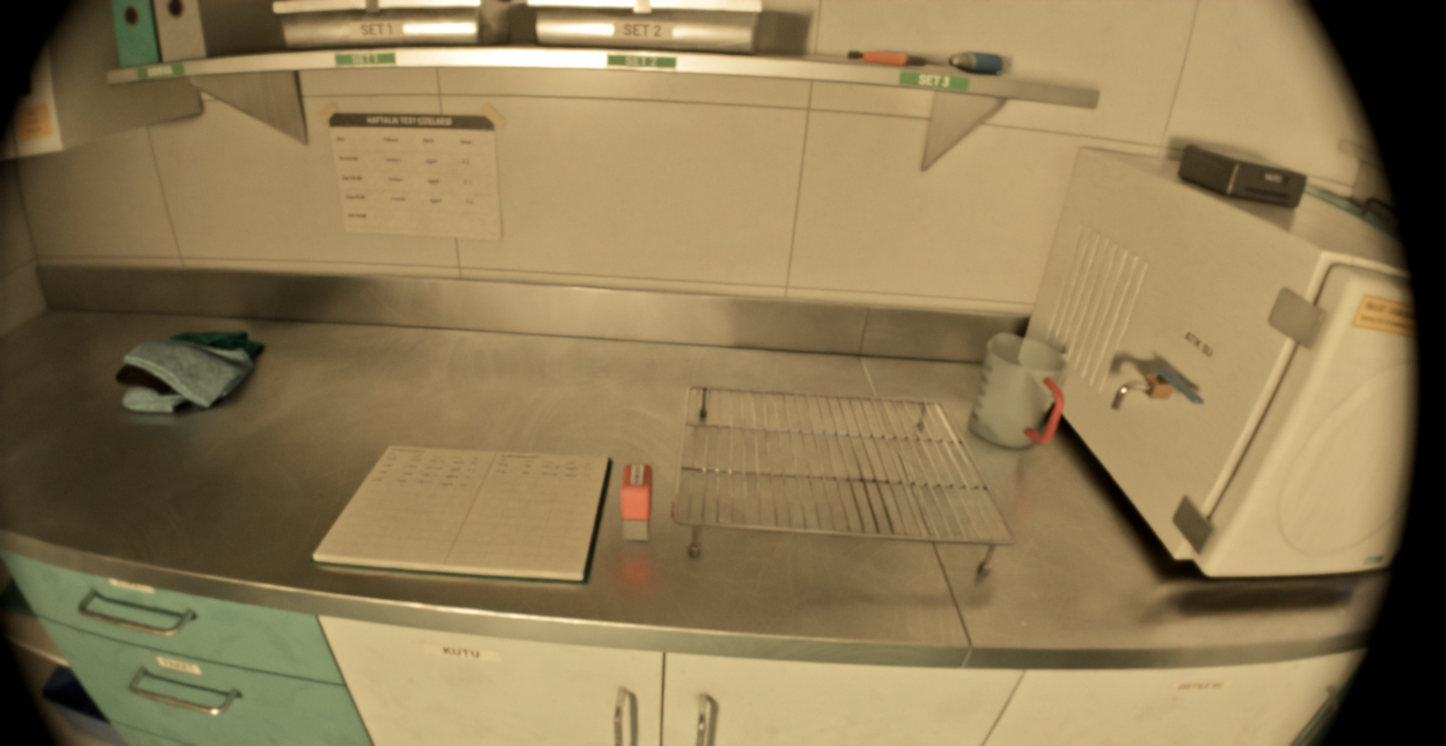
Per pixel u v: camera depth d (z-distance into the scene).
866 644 0.617
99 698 0.860
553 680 0.710
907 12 0.904
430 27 0.714
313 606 0.643
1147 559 0.721
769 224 1.077
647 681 0.700
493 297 1.157
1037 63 0.923
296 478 0.789
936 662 0.626
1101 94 0.936
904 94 0.962
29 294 1.165
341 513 0.738
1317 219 0.647
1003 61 0.771
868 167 1.021
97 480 0.751
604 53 0.691
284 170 1.071
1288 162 0.952
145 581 0.651
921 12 0.902
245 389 0.972
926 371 1.128
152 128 1.038
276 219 1.118
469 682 0.724
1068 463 0.894
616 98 0.992
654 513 0.767
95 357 1.041
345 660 0.723
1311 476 0.559
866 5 0.903
